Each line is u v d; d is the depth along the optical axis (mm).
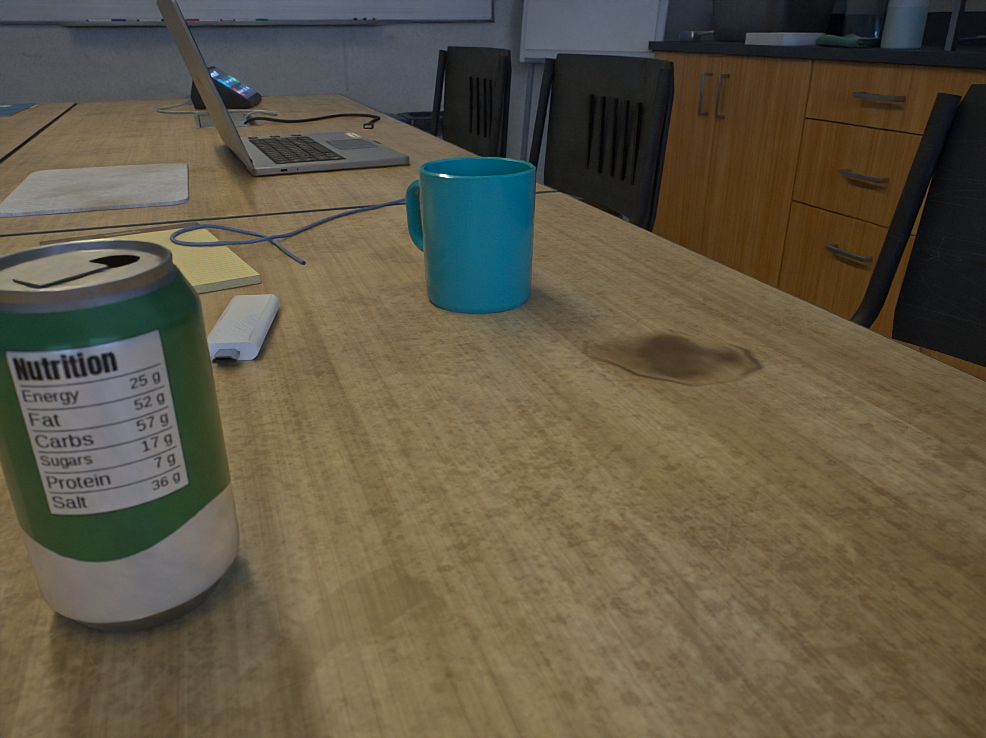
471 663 246
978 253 780
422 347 485
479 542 303
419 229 593
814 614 265
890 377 441
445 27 3367
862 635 256
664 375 443
